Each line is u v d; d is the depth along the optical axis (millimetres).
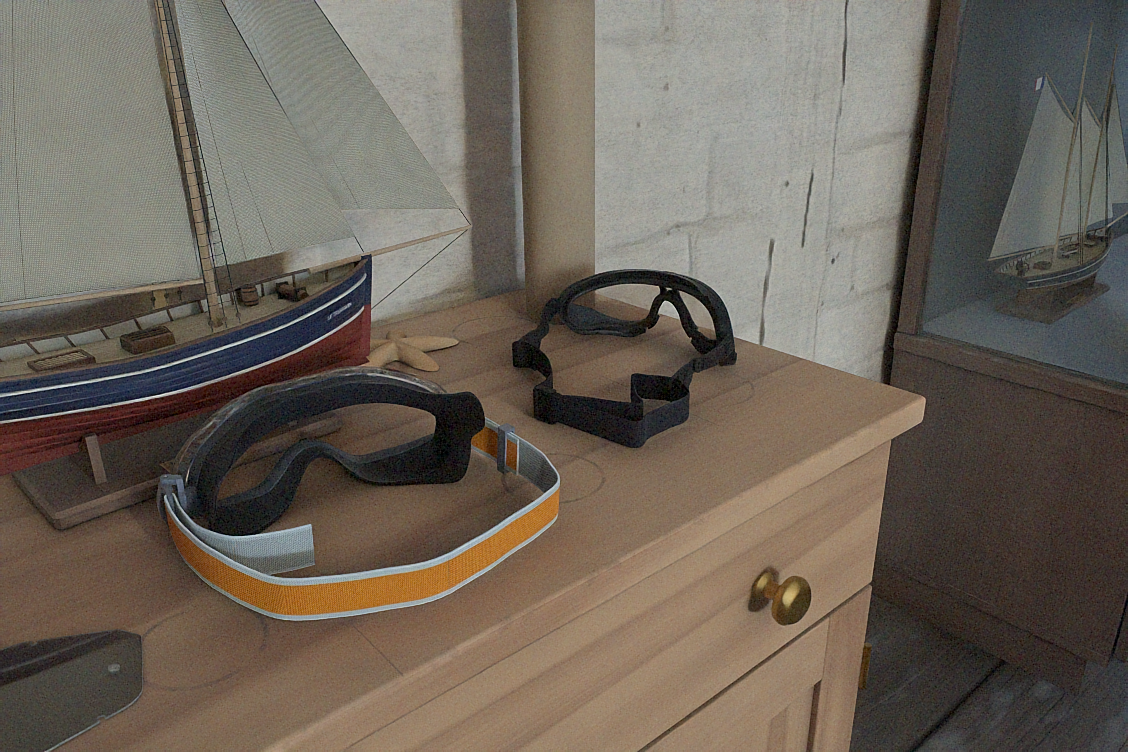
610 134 990
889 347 1548
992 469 1434
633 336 790
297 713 378
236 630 429
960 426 1456
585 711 519
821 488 630
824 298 1365
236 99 578
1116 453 1285
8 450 517
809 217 1275
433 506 531
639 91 996
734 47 1072
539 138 765
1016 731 1372
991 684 1465
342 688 391
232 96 576
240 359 558
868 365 1513
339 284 617
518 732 484
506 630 431
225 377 554
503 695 467
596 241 1020
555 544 492
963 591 1532
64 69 516
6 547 498
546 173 774
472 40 841
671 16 997
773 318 1285
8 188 512
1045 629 1438
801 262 1292
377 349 741
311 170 613
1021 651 1490
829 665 719
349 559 482
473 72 852
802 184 1242
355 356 667
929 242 1423
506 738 479
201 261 573
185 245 564
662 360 739
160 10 522
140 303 712
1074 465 1335
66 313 680
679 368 723
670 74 1019
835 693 743
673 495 539
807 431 615
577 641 496
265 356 571
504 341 787
